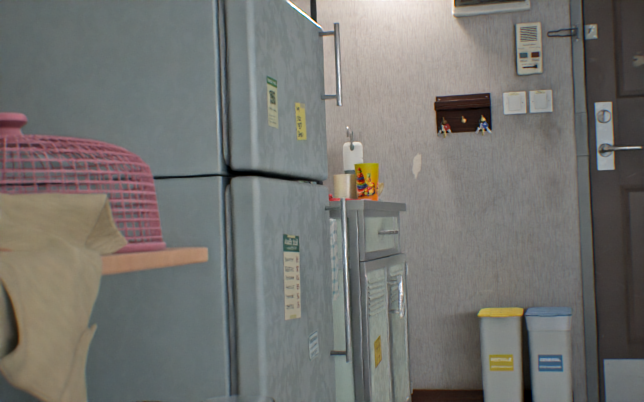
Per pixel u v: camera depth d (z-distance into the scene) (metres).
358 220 2.784
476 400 3.778
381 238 3.054
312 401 1.837
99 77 1.635
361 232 2.781
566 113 3.732
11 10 1.678
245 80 1.572
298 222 1.793
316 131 1.958
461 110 3.815
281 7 1.742
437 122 3.837
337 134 3.948
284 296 1.682
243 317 1.565
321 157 1.990
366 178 3.092
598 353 3.688
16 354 0.720
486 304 3.791
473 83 3.820
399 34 3.895
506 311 3.545
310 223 1.879
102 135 1.632
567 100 3.732
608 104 3.695
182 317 1.591
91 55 1.639
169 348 1.595
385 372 3.047
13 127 1.081
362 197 3.099
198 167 1.589
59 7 1.656
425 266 3.851
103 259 0.908
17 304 0.734
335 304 2.797
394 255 3.271
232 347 1.582
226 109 1.592
